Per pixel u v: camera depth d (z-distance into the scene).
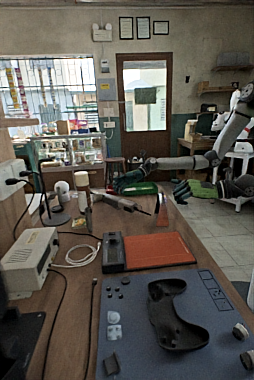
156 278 0.513
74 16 2.693
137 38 2.830
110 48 2.855
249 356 0.322
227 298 0.446
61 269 0.563
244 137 2.282
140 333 0.384
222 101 3.245
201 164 1.029
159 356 0.345
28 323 0.410
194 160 1.036
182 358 0.341
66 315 0.429
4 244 0.602
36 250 0.528
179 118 3.275
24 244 0.557
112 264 0.528
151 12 2.755
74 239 0.703
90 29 2.758
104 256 0.558
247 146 2.259
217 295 0.457
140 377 0.318
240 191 0.577
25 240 0.575
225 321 0.399
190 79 3.089
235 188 0.582
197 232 2.014
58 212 0.918
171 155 3.477
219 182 0.610
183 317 0.410
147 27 2.803
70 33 2.753
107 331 0.389
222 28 2.896
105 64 2.874
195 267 0.548
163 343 0.362
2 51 2.753
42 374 0.328
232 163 2.684
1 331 0.397
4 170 0.552
